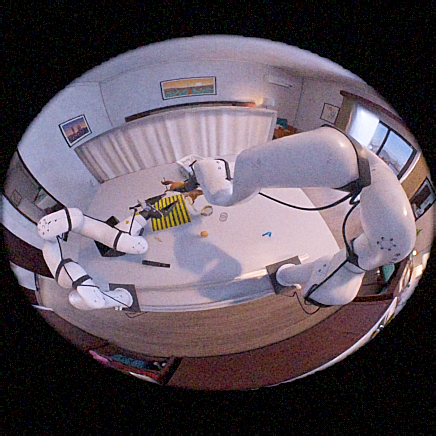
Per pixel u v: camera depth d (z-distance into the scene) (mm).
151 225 694
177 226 690
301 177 118
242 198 238
